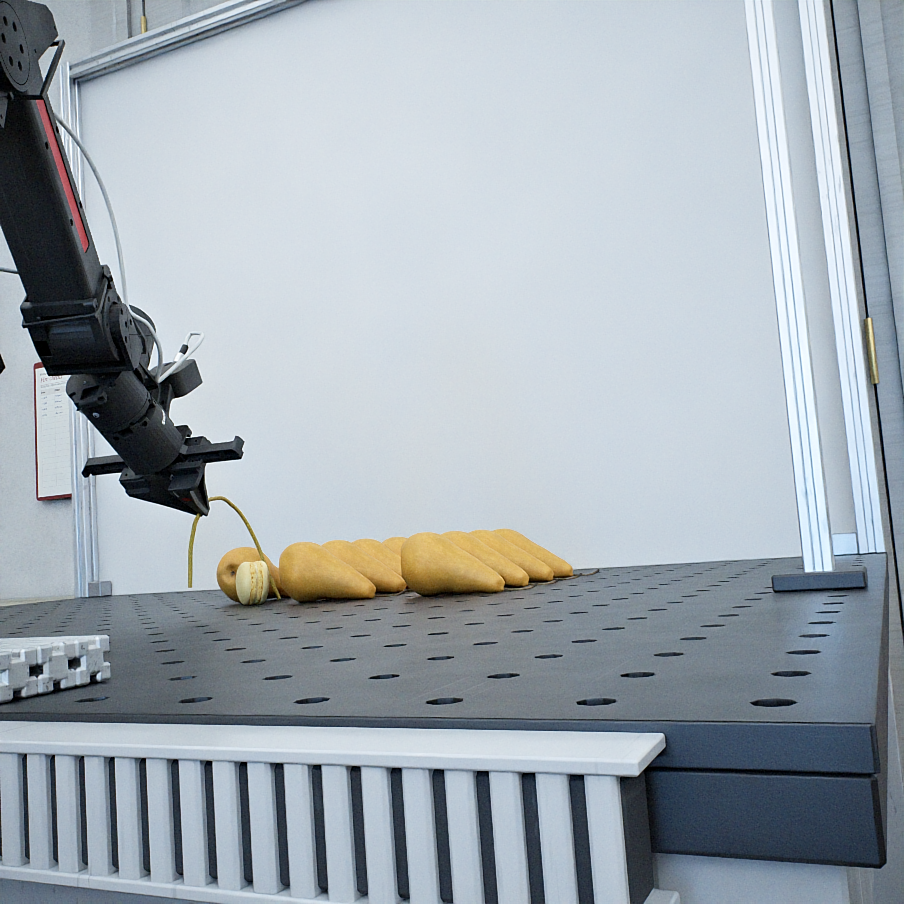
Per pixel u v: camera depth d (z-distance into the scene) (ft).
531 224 4.507
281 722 0.975
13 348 7.316
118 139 5.664
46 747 0.978
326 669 1.332
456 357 4.637
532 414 4.453
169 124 5.500
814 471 2.172
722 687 0.954
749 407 4.037
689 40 4.232
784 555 3.946
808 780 0.763
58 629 2.684
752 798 0.780
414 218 4.778
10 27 1.926
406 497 4.712
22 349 7.272
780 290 2.225
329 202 5.000
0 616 3.799
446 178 4.713
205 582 5.212
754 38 2.281
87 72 5.701
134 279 5.550
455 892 0.781
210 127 5.369
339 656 1.483
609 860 0.729
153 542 5.383
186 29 5.355
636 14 4.343
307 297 5.027
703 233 4.160
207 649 1.759
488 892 0.779
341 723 0.945
